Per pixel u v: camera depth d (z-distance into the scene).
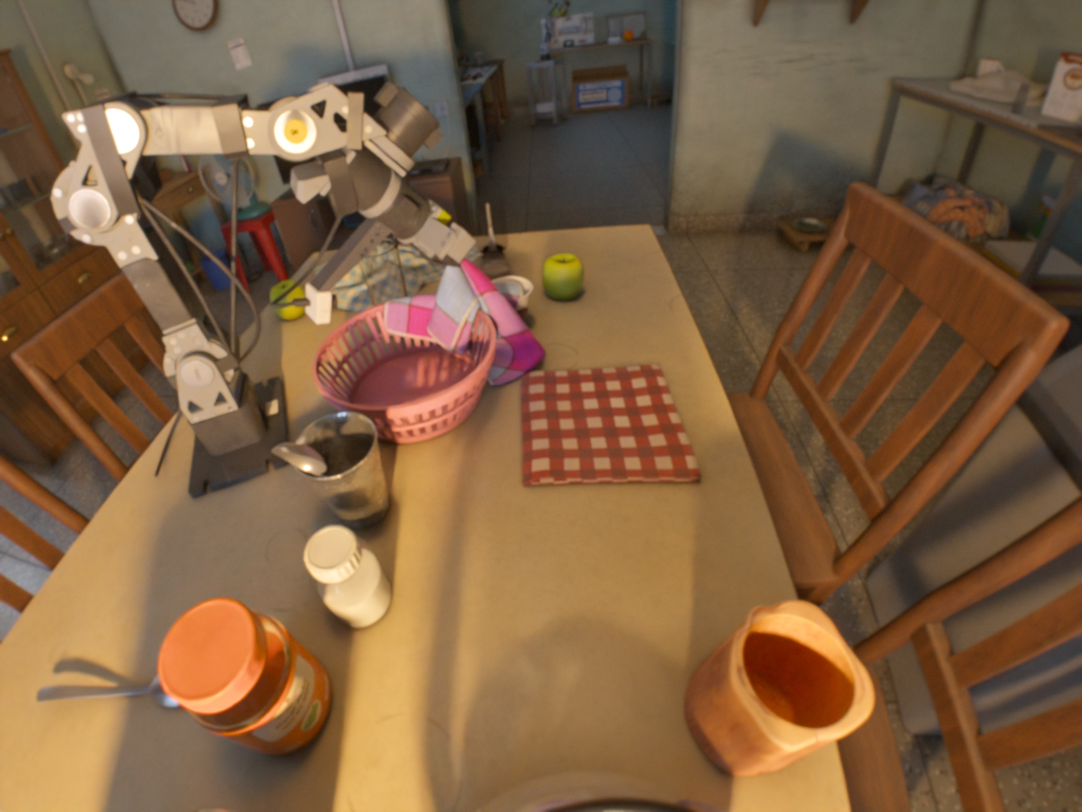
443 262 0.530
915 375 1.272
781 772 0.222
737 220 2.221
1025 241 1.234
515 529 0.408
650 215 2.600
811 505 0.642
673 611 0.320
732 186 2.129
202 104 0.378
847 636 0.798
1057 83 0.877
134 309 0.877
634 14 4.770
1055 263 1.058
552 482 0.434
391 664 0.334
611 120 4.754
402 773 0.272
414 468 0.489
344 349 0.703
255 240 2.890
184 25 2.146
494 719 0.290
